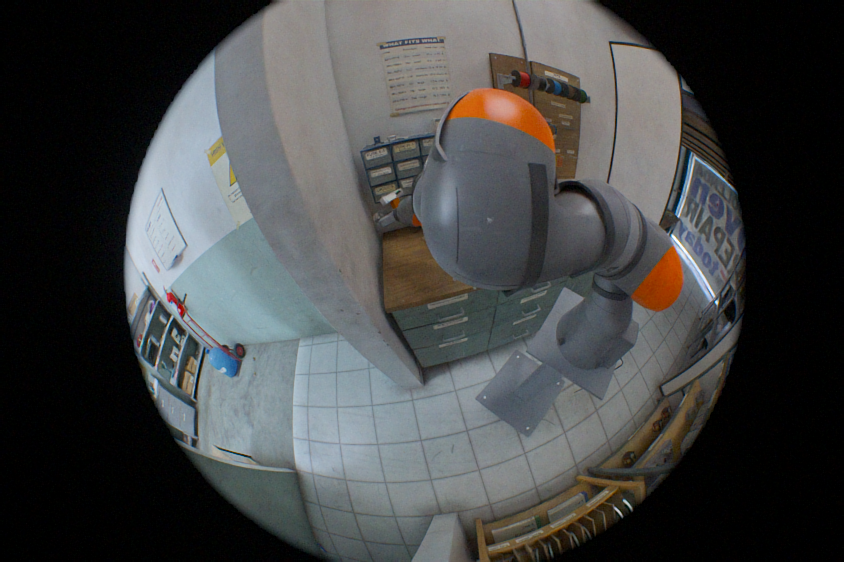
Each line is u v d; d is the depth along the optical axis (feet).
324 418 3.553
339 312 1.842
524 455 2.556
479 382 4.103
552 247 0.506
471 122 0.413
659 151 1.653
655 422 1.294
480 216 0.457
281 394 3.915
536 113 0.412
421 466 2.720
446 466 2.684
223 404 2.959
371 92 2.011
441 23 1.261
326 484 2.082
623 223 0.506
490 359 4.488
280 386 4.113
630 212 0.511
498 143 0.400
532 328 4.160
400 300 2.473
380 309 2.567
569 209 0.557
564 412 3.036
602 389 1.197
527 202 0.438
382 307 2.709
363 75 1.771
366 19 0.982
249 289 3.681
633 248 0.545
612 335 1.121
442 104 2.357
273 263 3.469
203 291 3.084
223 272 3.071
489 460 2.656
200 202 1.802
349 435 3.270
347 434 3.285
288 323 4.866
